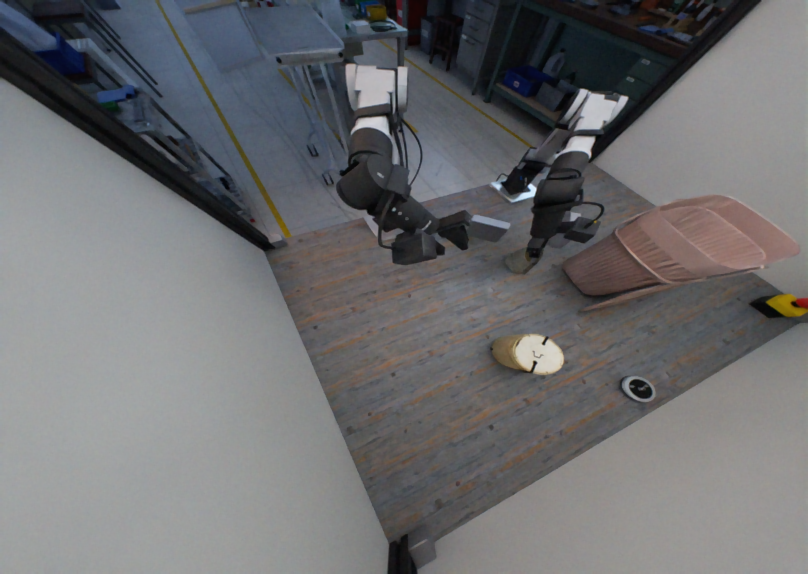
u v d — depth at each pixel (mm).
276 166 1880
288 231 1581
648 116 726
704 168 683
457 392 524
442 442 480
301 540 250
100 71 1738
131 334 209
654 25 1389
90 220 234
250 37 2542
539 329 600
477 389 529
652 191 815
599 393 534
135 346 206
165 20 3155
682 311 640
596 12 1461
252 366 339
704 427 427
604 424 506
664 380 553
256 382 327
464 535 401
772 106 543
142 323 224
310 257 675
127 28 2991
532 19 2079
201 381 247
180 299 285
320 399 479
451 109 2380
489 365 554
